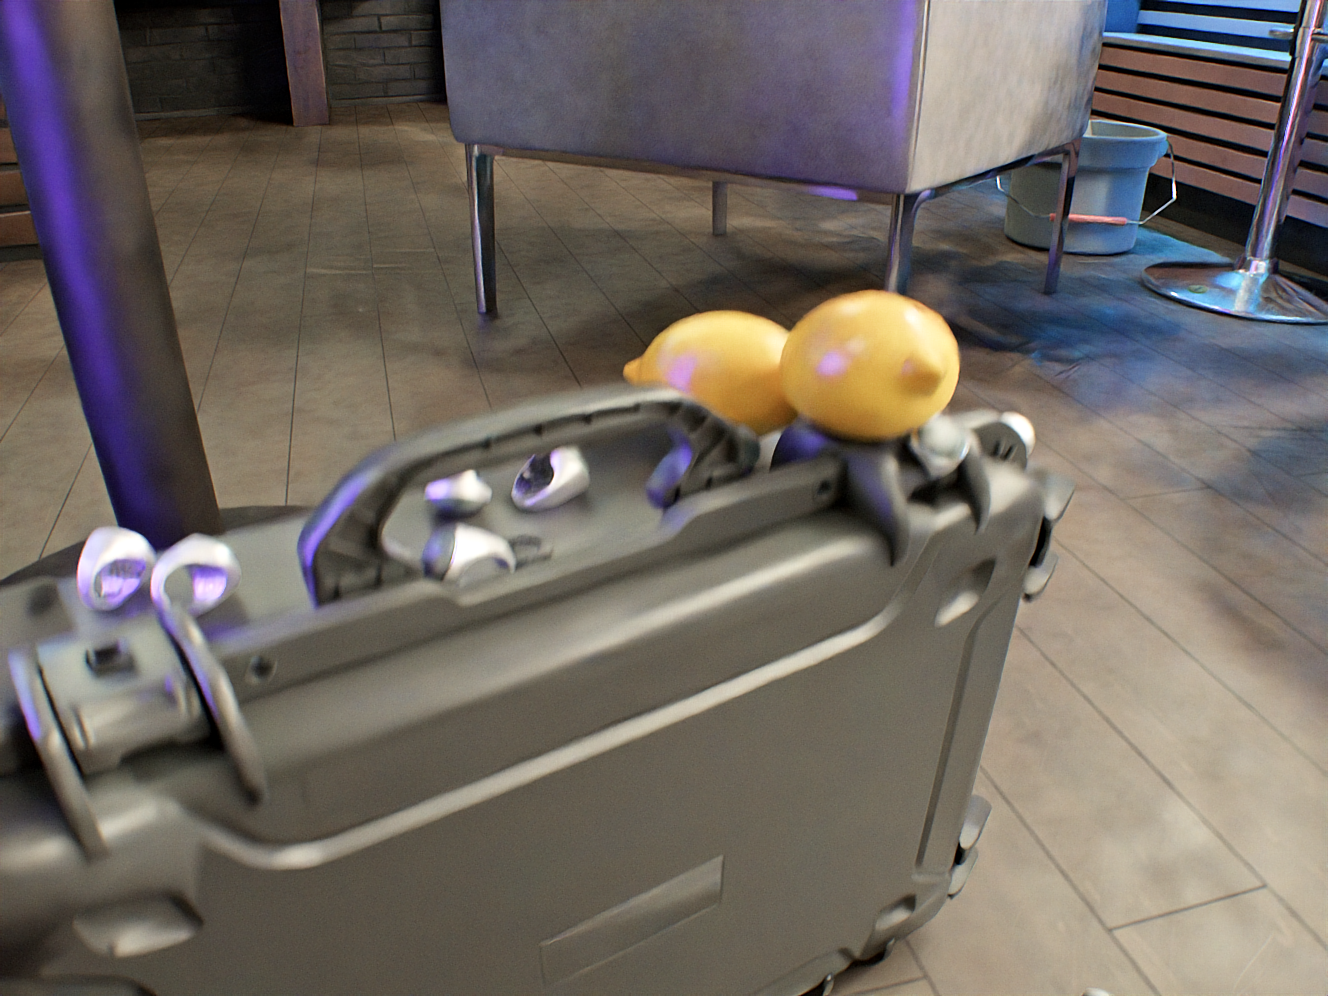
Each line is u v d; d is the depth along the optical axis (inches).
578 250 80.74
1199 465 47.93
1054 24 54.50
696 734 15.32
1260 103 79.48
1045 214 80.78
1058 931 24.65
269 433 50.52
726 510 15.24
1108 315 67.95
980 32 47.12
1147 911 25.10
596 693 13.84
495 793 13.54
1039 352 61.26
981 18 46.74
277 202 98.32
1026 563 18.44
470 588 13.67
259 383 56.36
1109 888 25.82
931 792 20.77
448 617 13.31
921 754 19.47
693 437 15.33
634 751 14.71
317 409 53.13
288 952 12.76
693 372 17.41
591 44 52.24
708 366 17.32
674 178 106.71
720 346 17.35
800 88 47.30
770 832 17.75
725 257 79.04
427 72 164.98
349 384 56.14
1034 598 19.12
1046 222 81.01
